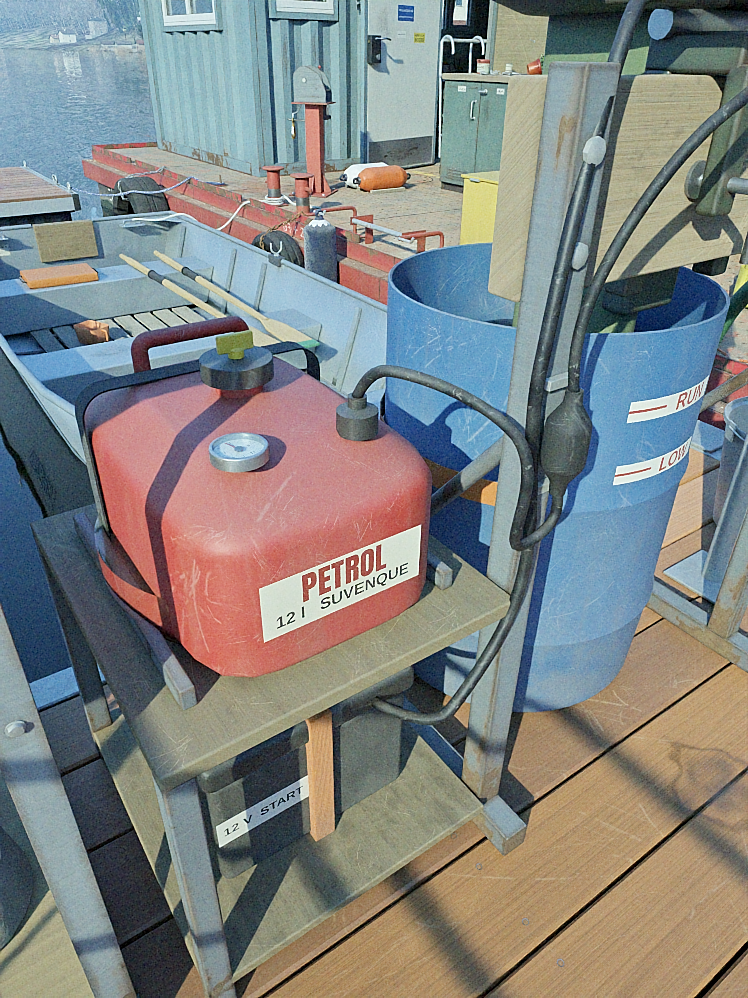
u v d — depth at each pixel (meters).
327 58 6.079
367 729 0.892
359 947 0.875
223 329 0.795
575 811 1.037
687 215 0.737
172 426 0.660
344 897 0.860
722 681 1.258
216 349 0.716
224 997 0.794
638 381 0.856
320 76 5.153
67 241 4.838
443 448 0.963
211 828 0.830
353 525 0.619
